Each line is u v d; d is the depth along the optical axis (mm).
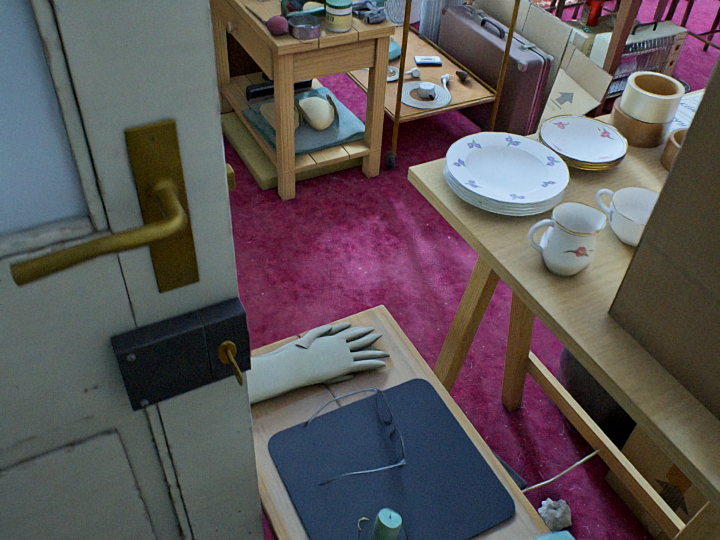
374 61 2059
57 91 450
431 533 956
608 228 995
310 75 1983
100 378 637
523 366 1529
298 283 1952
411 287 1965
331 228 2141
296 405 1107
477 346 1813
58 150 492
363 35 1952
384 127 2600
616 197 972
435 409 1112
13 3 417
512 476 1476
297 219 2164
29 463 675
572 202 893
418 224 2179
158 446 753
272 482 1004
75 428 682
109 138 486
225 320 634
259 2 2055
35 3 409
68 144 493
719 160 651
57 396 625
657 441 749
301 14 1931
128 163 507
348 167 2383
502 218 999
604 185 1075
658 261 759
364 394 1131
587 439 1407
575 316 859
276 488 997
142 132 493
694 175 682
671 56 2790
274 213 2180
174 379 652
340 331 1222
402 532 770
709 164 662
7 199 497
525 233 976
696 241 703
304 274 1981
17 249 511
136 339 607
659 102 1107
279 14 1997
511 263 927
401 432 1076
